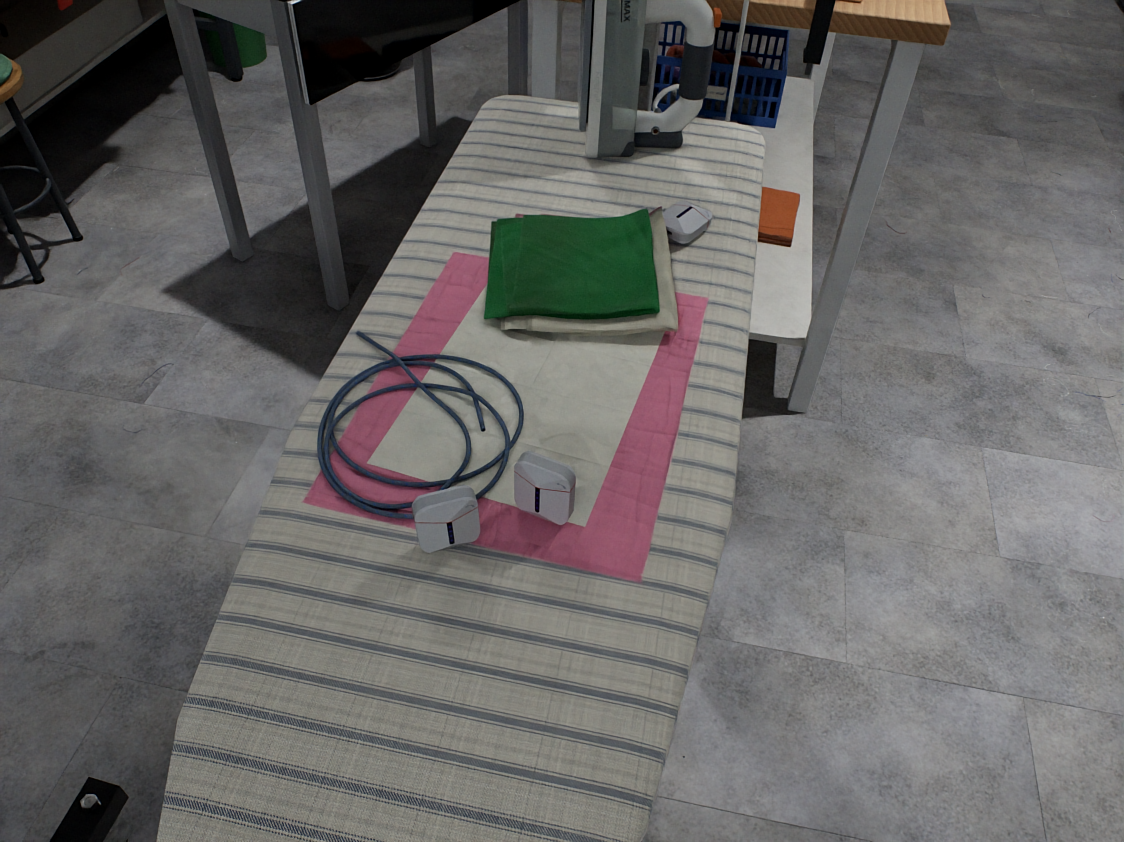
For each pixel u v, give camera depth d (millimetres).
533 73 1576
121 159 2681
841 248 1694
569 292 828
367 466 688
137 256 2339
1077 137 2986
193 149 2734
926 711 1507
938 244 2500
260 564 624
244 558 630
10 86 1979
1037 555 1746
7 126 2377
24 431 1889
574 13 3579
